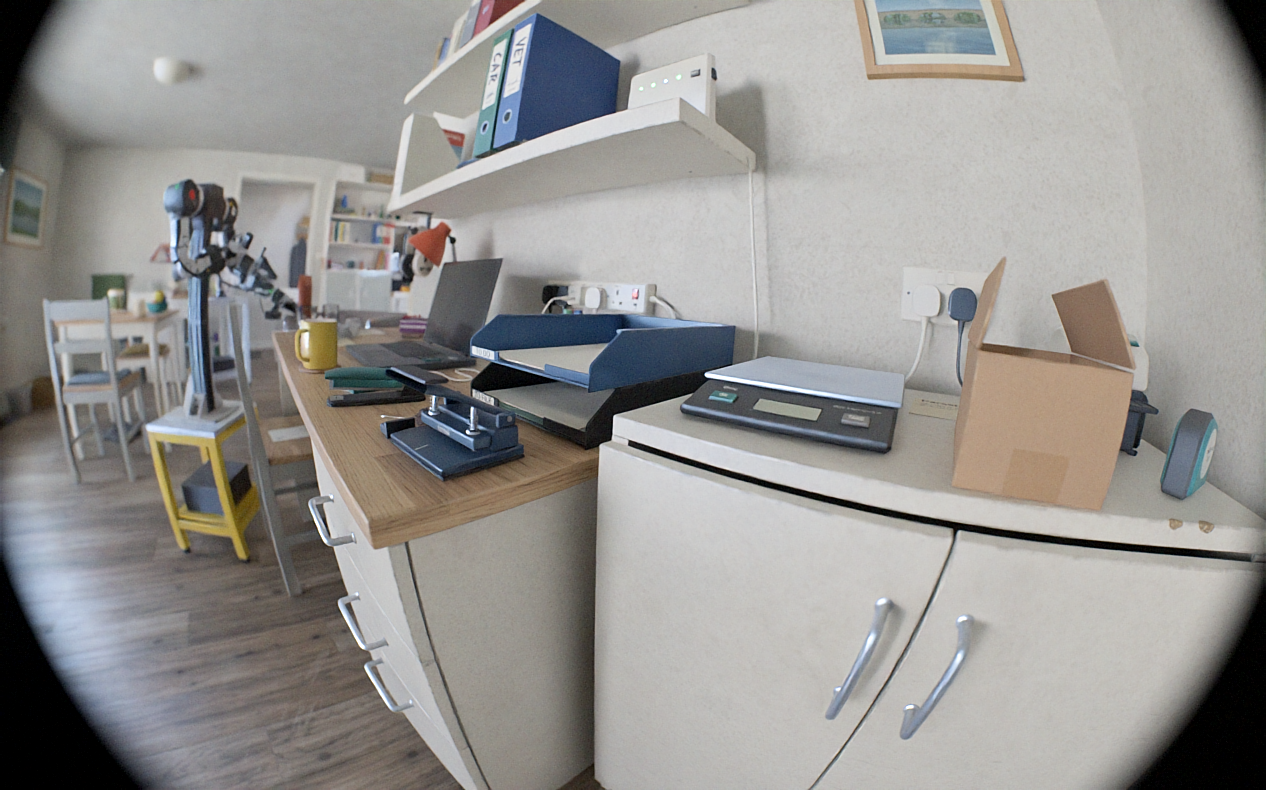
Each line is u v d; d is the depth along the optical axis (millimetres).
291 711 419
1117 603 104
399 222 4178
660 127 569
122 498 703
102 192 1434
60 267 1148
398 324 2225
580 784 470
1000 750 127
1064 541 360
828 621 247
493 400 572
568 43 792
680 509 330
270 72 1569
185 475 1089
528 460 415
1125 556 112
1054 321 428
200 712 274
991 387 211
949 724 165
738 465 319
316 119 2451
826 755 227
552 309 1051
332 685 547
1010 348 315
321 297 3679
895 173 586
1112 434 142
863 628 229
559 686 441
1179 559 80
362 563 364
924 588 205
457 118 1482
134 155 1652
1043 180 418
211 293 2480
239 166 2704
